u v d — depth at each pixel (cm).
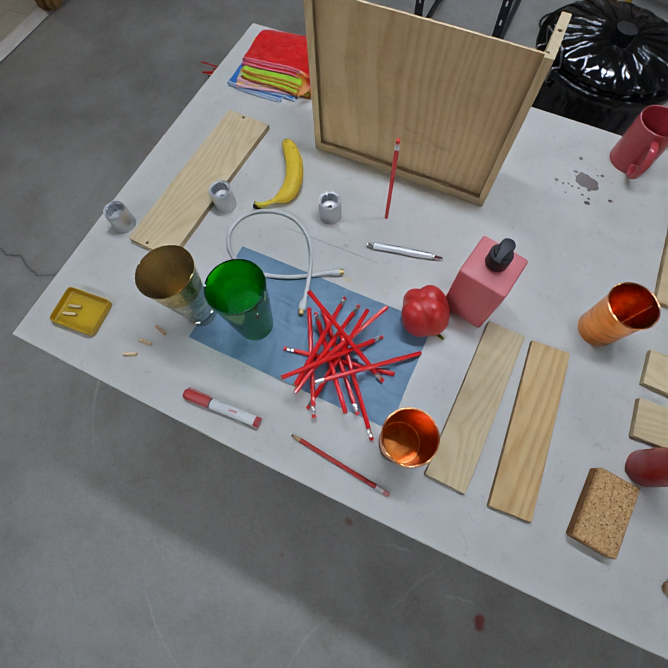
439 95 62.7
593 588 56.5
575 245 75.2
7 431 145.6
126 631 123.8
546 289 72.3
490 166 70.3
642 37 124.3
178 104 197.9
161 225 77.2
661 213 77.3
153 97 200.0
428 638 121.7
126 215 75.5
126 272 75.3
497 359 67.0
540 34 131.4
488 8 217.5
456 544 58.9
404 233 76.8
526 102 56.9
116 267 75.8
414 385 67.0
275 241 76.8
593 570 57.3
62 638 123.4
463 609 124.1
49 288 74.6
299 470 62.9
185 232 76.5
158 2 225.4
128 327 71.6
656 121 76.5
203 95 90.2
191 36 214.7
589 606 55.8
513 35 209.8
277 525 133.4
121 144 190.1
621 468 61.9
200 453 141.7
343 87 69.1
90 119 196.1
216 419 65.8
